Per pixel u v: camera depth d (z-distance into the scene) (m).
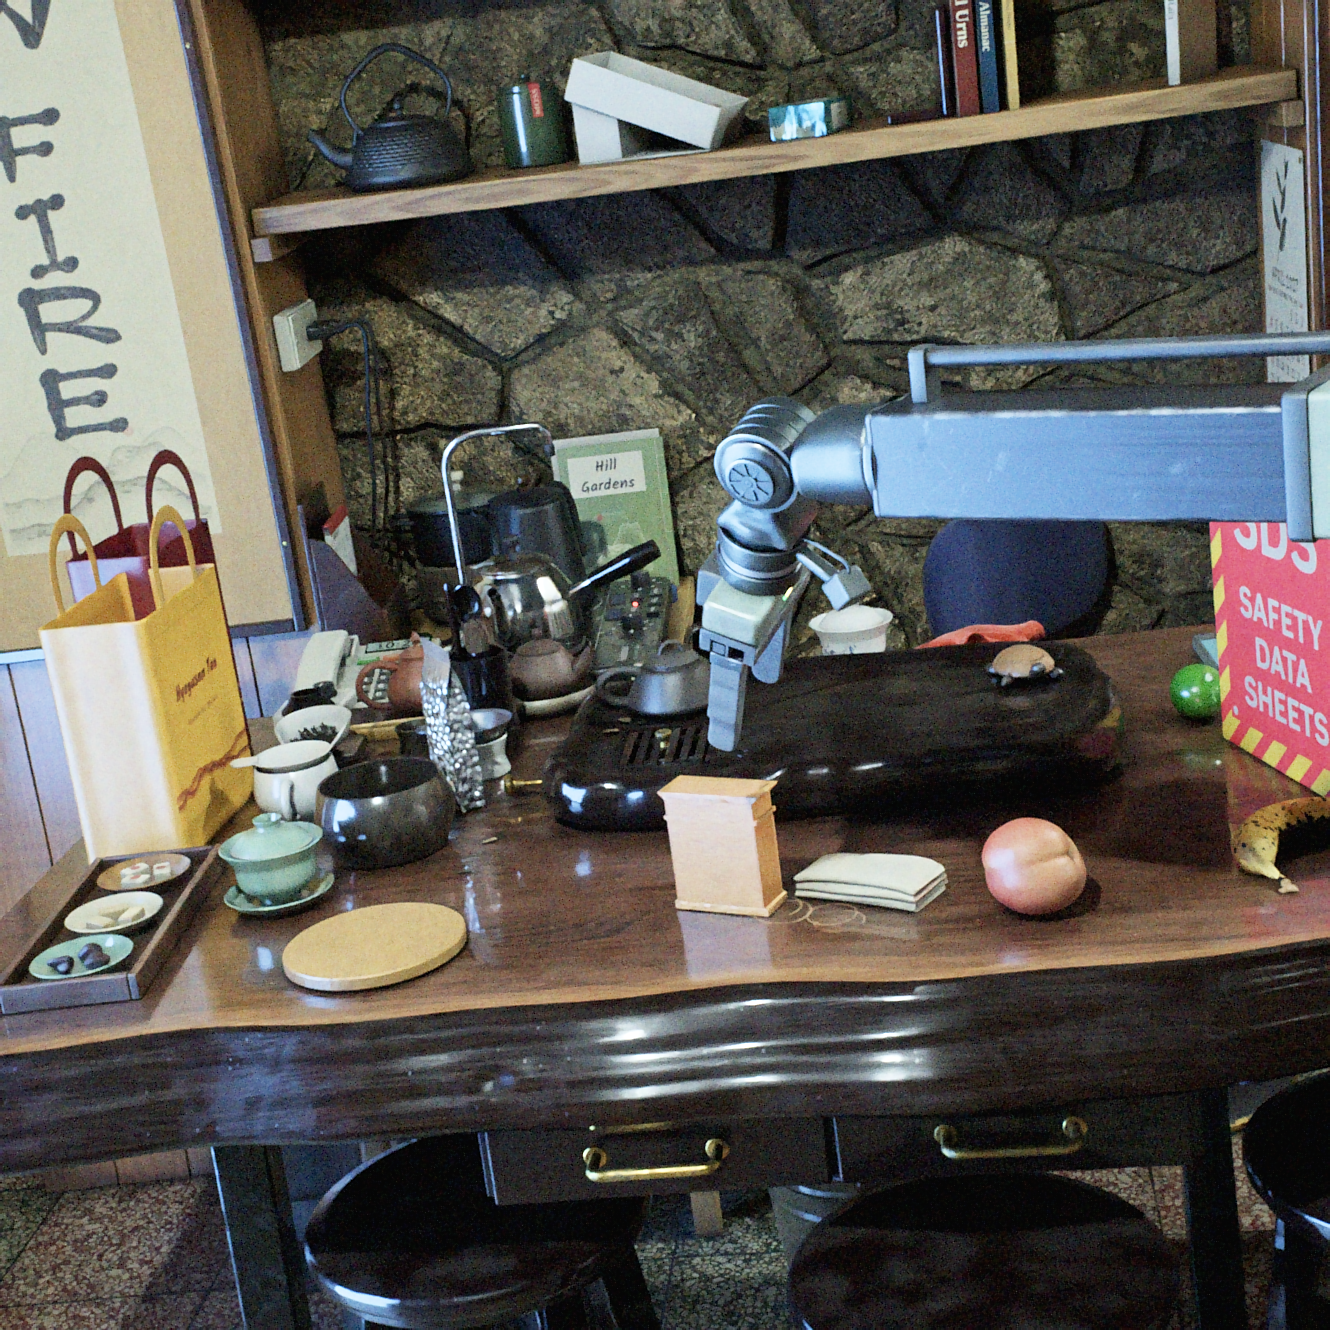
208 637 2.310
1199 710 2.216
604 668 2.674
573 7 3.043
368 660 2.808
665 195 3.113
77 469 2.415
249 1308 2.022
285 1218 2.019
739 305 3.144
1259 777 2.074
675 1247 2.871
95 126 2.802
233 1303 2.891
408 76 3.074
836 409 1.591
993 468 1.505
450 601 2.410
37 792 3.073
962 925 1.838
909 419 1.528
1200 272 3.123
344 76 3.076
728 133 2.918
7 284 2.862
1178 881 1.870
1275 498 1.407
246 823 2.313
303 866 2.047
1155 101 2.784
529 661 2.529
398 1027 1.803
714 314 3.160
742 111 2.949
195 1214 3.122
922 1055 1.722
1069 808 2.058
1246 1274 2.670
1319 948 1.733
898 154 2.812
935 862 1.909
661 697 2.316
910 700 2.276
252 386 2.873
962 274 3.111
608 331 3.163
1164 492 1.445
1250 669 2.096
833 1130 1.825
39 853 3.093
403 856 2.129
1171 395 1.461
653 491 3.168
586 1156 1.831
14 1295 2.991
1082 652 2.317
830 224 3.106
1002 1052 1.716
